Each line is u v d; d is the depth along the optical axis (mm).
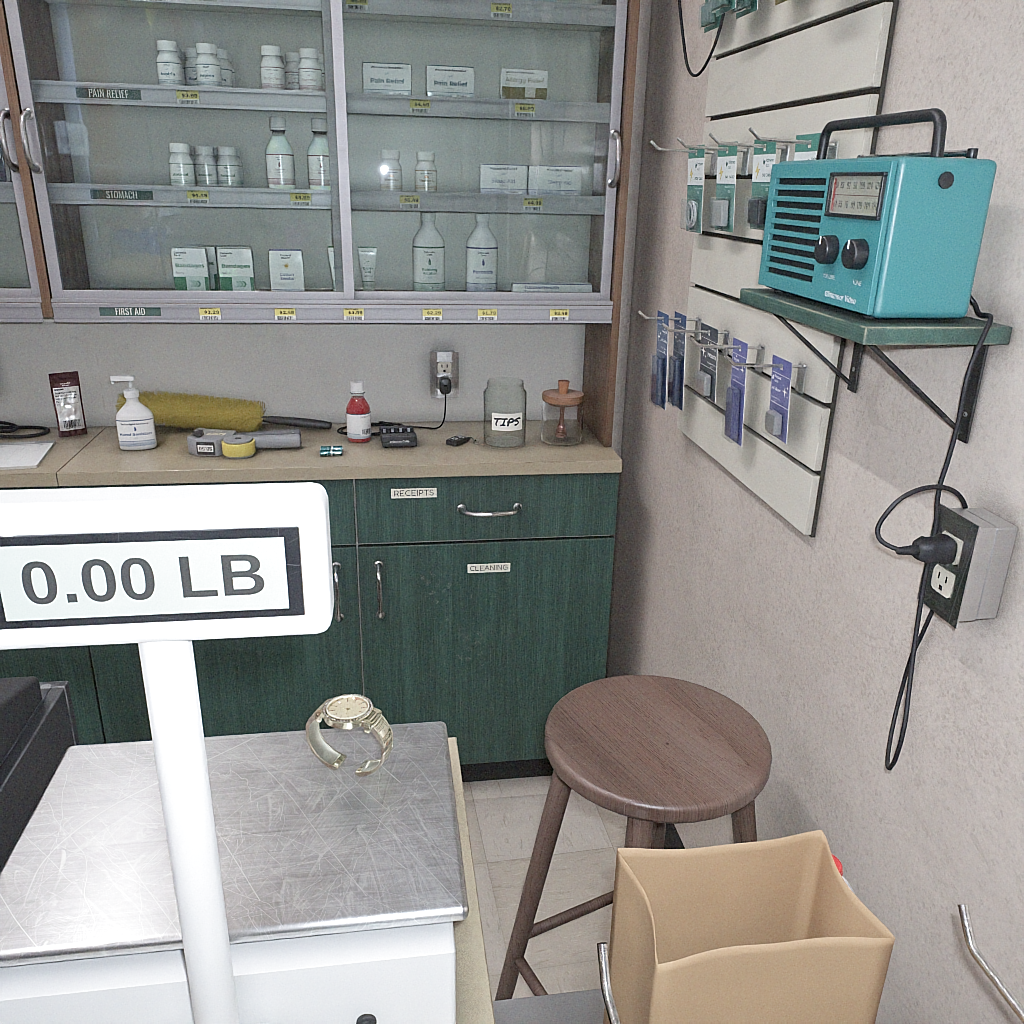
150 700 446
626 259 2178
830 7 1167
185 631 428
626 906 797
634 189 2121
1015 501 877
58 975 545
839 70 1149
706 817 1126
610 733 1264
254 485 432
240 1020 562
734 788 1152
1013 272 870
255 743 739
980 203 840
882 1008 1151
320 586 432
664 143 1920
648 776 1173
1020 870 887
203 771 471
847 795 1224
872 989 735
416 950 569
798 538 1347
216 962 511
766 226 1087
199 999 518
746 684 1564
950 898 1001
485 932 1836
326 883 595
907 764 1077
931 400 928
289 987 558
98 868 603
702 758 1214
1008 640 894
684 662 1894
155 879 595
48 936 548
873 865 1162
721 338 1580
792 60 1278
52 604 412
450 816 661
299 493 423
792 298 1048
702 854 811
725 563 1644
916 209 832
